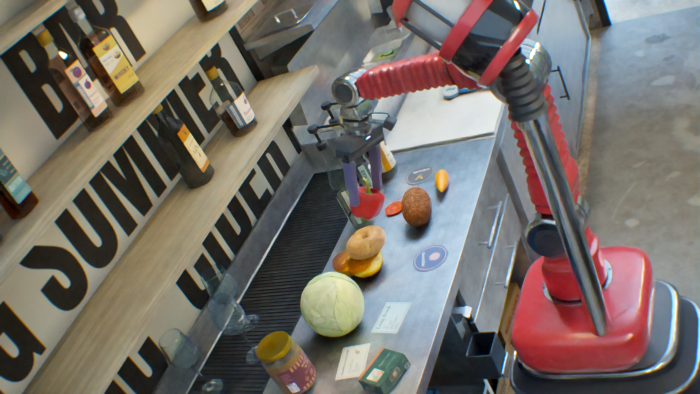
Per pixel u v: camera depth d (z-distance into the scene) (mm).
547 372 1652
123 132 1536
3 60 1539
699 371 1672
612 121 3629
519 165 2433
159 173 1947
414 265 1913
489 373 1919
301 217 2366
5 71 1542
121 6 1889
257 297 2108
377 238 1916
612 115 3672
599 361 1543
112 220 1779
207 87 2168
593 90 3953
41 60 1637
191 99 2099
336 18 2820
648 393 1620
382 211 2191
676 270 2651
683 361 1618
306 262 2139
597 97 3872
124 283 1660
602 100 3827
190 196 1884
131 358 1765
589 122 3720
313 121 2633
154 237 1784
